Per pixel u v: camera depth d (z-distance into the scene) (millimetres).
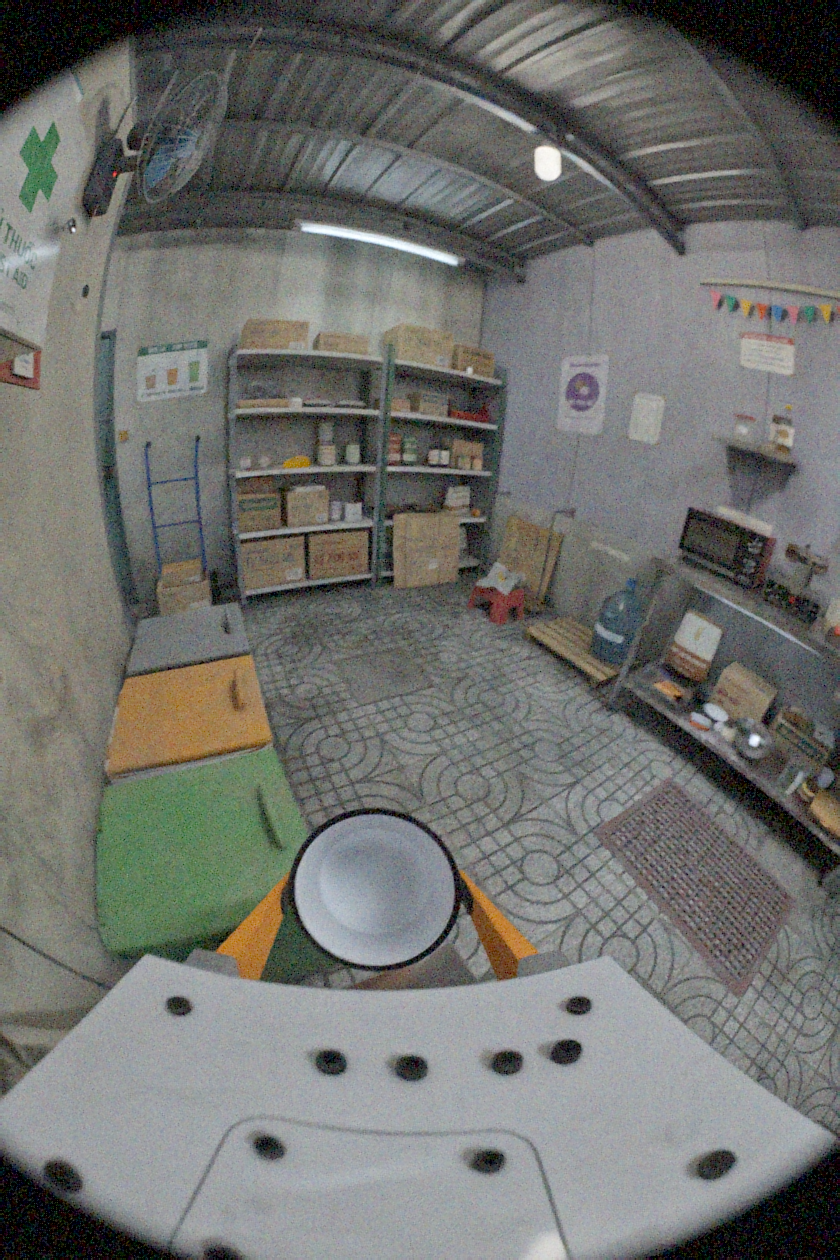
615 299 1539
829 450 857
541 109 387
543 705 1779
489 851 1085
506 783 1346
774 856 895
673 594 1849
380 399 2213
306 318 2026
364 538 2691
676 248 984
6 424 305
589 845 1091
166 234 1179
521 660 2135
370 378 2484
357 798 1245
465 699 1789
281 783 604
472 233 1661
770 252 591
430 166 949
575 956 749
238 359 1801
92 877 415
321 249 1750
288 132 585
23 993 119
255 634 2165
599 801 1261
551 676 2008
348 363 2160
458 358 2364
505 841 1119
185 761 625
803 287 560
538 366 2268
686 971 625
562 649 2145
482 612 2666
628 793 1288
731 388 1199
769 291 742
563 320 1931
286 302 1896
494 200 1224
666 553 1840
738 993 490
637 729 1633
